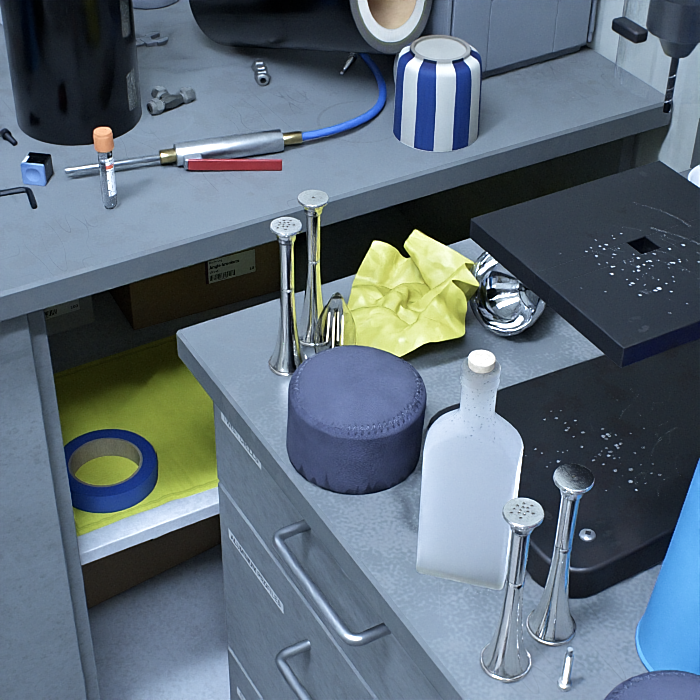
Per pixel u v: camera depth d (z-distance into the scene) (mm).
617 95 1472
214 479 1580
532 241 956
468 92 1344
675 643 899
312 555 1173
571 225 972
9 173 1329
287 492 1091
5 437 1298
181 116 1422
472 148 1379
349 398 1033
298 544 1195
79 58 1318
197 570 1989
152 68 1507
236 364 1183
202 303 1825
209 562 2002
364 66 1517
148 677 1837
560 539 899
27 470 1333
